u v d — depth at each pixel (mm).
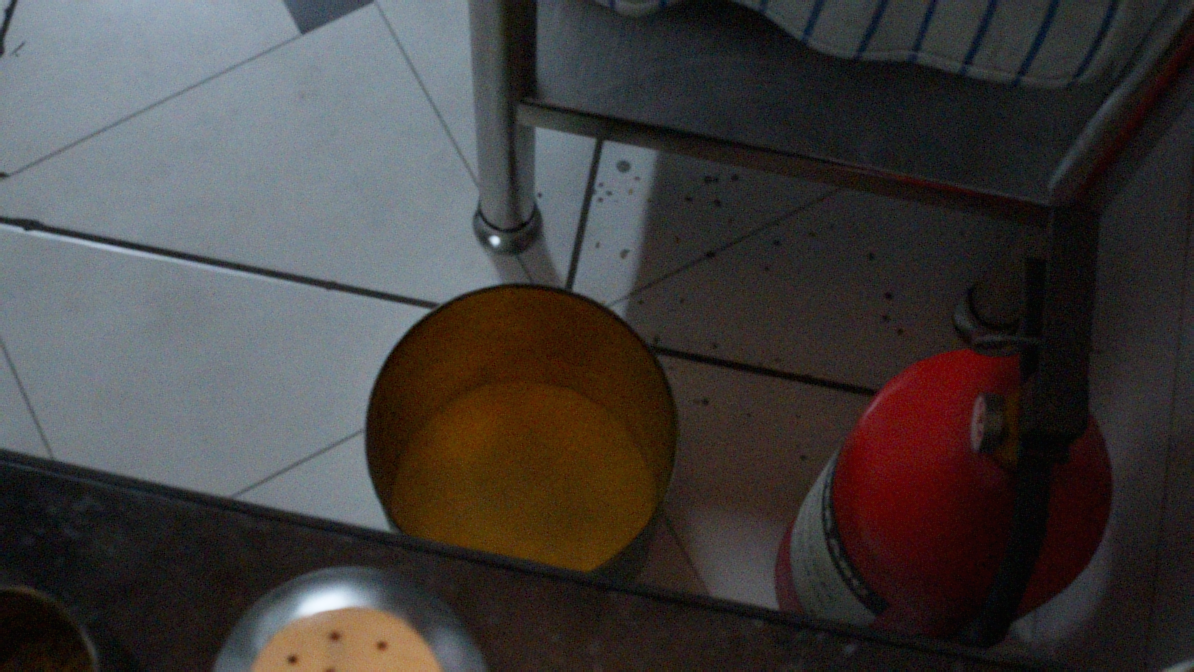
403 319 1226
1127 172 949
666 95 1031
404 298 1230
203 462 1190
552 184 1260
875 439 885
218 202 1248
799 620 537
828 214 1260
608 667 530
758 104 1031
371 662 415
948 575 862
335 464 1192
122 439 1193
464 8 1302
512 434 1200
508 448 1196
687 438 1205
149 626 529
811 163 1025
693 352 1225
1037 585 866
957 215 1263
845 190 1266
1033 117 1034
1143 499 981
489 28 939
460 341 1102
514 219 1193
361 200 1252
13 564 534
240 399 1204
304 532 540
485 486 1188
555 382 1207
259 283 1230
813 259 1249
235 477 1187
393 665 414
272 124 1268
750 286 1241
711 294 1238
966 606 874
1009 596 811
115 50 1283
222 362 1212
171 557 536
